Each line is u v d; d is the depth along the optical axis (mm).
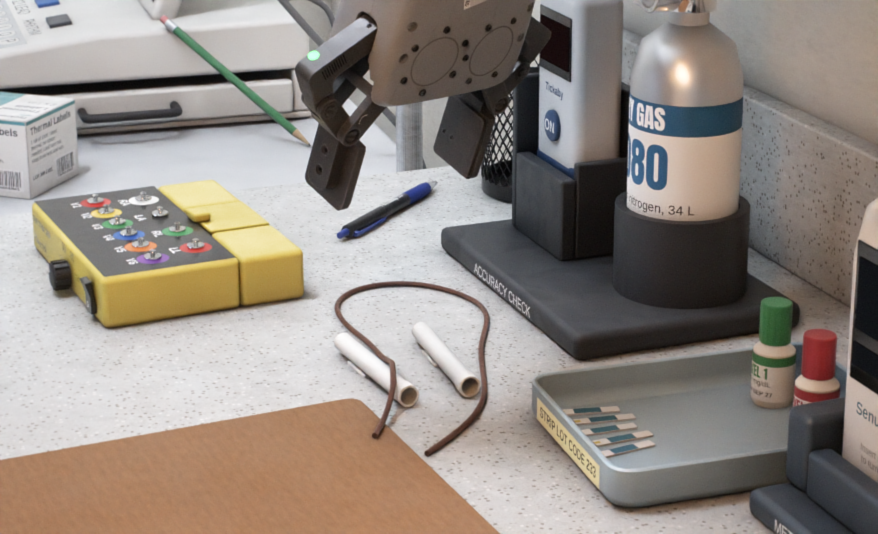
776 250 1313
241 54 1770
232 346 1167
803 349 1026
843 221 1233
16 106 1593
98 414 1071
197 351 1159
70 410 1076
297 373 1129
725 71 1162
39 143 1572
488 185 1449
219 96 1767
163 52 1746
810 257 1274
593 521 956
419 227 1382
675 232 1174
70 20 1771
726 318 1181
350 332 1190
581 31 1238
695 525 953
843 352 1168
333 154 1017
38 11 1834
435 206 1429
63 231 1262
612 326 1159
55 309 1222
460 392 1095
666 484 967
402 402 1085
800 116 1282
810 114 1293
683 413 1070
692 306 1187
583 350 1147
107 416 1069
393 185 1476
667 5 1140
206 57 1732
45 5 1847
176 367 1135
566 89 1259
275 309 1226
